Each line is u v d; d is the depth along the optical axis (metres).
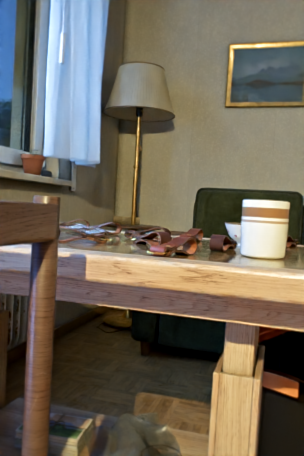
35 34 2.217
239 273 0.604
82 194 2.618
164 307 0.740
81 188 2.600
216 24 2.899
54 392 1.732
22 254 0.697
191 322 2.125
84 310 2.762
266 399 1.232
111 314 3.023
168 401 1.711
